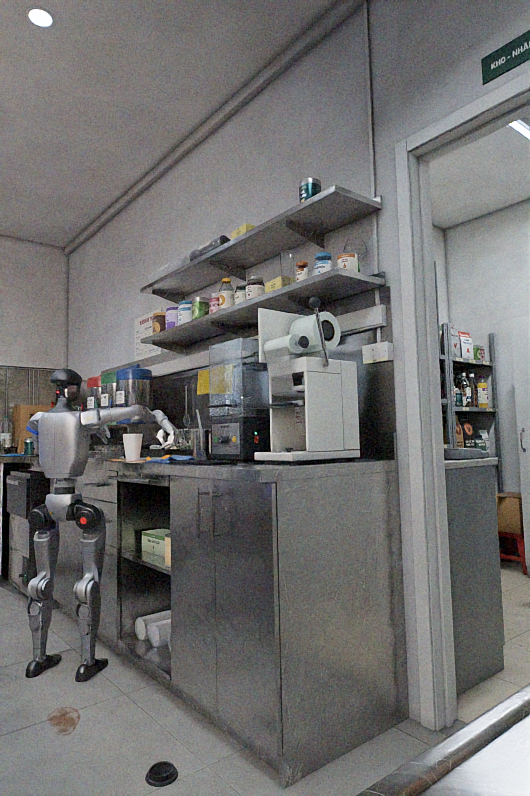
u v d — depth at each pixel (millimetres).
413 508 1858
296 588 1580
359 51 2155
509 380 4174
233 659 1668
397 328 1955
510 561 4051
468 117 1746
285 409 1945
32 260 4737
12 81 2646
